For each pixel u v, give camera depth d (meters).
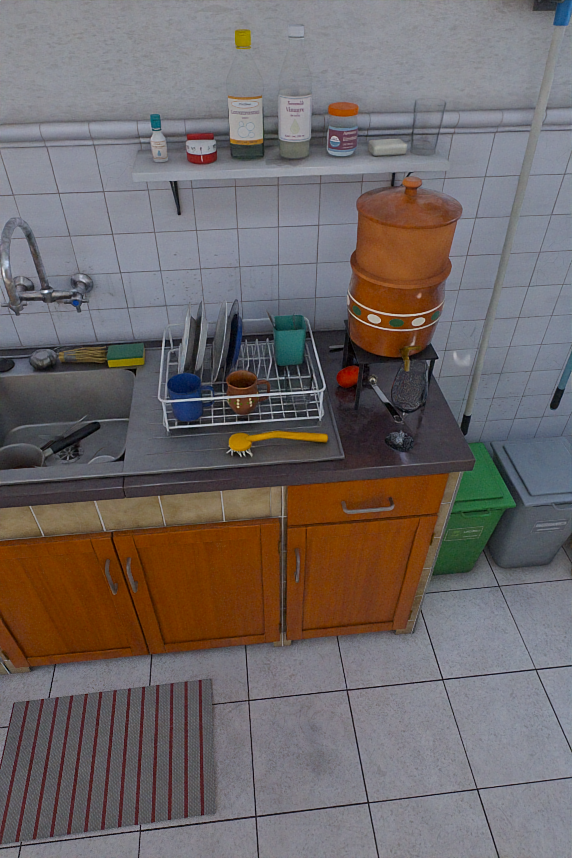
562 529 2.008
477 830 1.557
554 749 1.707
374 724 1.759
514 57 1.339
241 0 1.213
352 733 1.740
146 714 1.776
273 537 1.490
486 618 2.021
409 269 1.229
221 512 1.441
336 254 1.616
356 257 1.315
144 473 1.326
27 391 1.640
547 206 1.587
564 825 1.565
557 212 1.602
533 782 1.643
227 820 1.575
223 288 1.650
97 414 1.715
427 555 1.667
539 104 1.345
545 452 2.026
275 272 1.633
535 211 1.593
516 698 1.817
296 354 1.569
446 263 1.281
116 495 1.314
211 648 1.940
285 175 1.292
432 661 1.906
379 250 1.223
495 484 1.914
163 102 1.325
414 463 1.354
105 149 1.372
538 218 1.608
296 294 1.688
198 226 1.521
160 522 1.441
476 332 1.849
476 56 1.330
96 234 1.507
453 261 1.670
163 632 1.764
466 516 1.830
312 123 1.361
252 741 1.723
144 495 1.324
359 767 1.671
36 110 1.309
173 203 1.474
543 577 2.145
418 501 1.458
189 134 1.280
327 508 1.439
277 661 1.906
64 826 1.559
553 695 1.823
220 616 1.737
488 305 1.785
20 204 1.436
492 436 2.185
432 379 1.596
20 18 1.194
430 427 1.448
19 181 1.400
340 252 1.614
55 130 1.313
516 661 1.906
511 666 1.893
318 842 1.537
